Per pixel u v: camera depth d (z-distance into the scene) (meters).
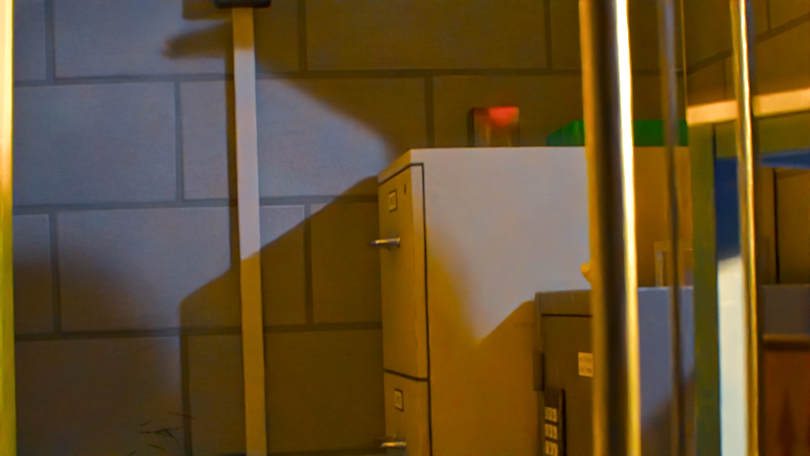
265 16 2.783
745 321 0.851
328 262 2.826
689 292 1.999
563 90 2.851
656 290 1.995
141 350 2.801
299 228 2.817
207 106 2.784
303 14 2.792
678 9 2.863
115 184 2.775
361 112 2.814
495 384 2.425
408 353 2.494
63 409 2.793
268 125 2.798
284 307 2.823
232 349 2.817
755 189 0.652
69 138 2.760
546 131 2.852
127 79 2.766
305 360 2.833
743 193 0.845
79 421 2.797
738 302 1.279
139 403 2.807
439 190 2.396
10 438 2.032
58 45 2.747
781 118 1.192
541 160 2.409
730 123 1.243
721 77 2.674
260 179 2.803
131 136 2.772
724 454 1.279
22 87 2.747
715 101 2.713
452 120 2.832
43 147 2.757
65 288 2.778
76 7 2.745
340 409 2.846
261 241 2.811
